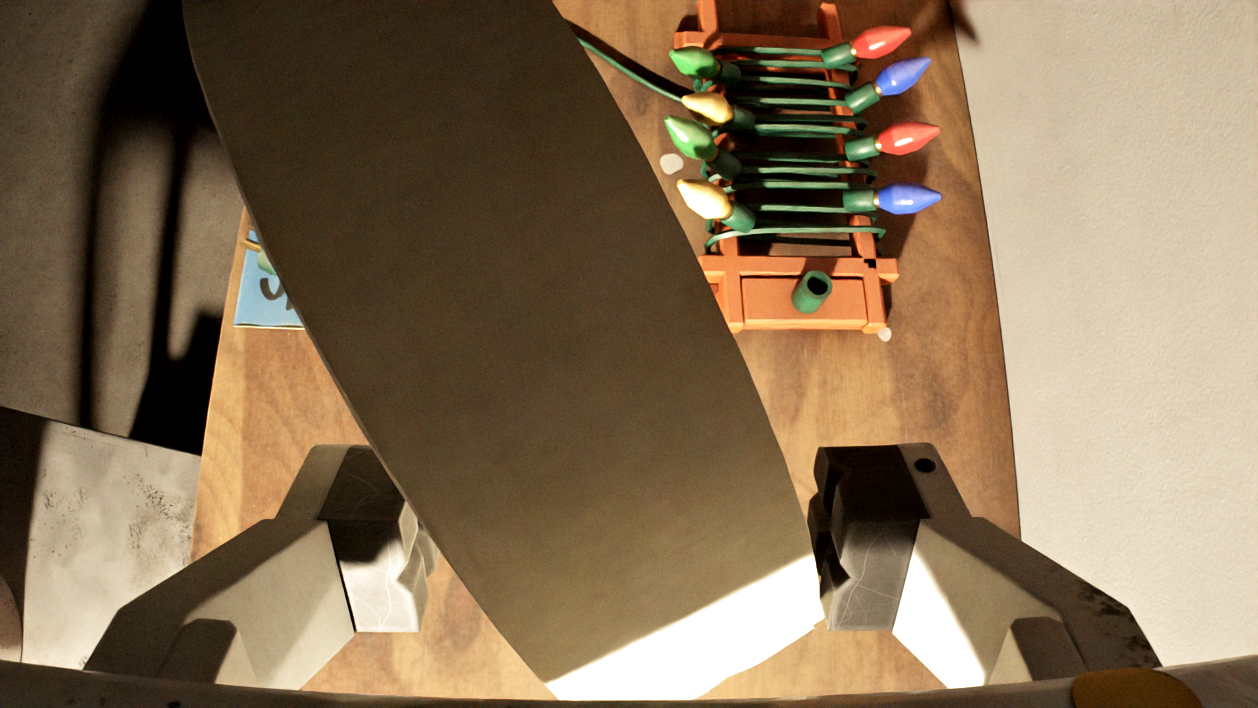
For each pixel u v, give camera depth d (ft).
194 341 4.559
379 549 0.314
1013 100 1.854
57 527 1.942
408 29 0.247
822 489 0.349
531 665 0.281
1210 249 1.212
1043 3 1.709
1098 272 1.525
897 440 1.792
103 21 5.140
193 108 4.993
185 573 0.274
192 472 2.021
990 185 1.968
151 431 4.387
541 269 0.239
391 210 0.232
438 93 0.239
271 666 0.294
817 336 1.846
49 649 1.851
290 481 1.652
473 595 0.258
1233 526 1.129
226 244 4.746
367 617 0.331
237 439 1.666
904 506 0.313
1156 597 1.294
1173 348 1.300
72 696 0.195
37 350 4.450
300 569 0.298
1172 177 1.306
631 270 0.244
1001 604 0.278
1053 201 1.689
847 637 1.659
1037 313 1.745
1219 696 0.192
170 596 0.262
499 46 0.242
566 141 0.237
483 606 0.261
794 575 0.317
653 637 0.301
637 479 0.260
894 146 1.726
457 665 1.578
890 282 1.799
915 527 0.309
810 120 1.837
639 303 0.246
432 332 0.236
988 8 1.964
